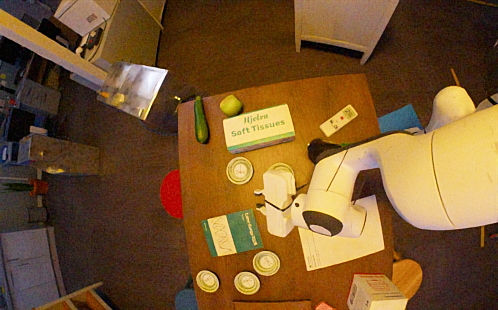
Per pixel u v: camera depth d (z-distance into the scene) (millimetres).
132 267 1544
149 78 723
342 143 607
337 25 1044
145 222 1565
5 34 415
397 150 189
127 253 1572
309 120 668
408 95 1268
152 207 1567
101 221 1685
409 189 152
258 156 686
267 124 621
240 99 727
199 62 1662
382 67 1337
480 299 839
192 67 1669
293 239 627
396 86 1297
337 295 567
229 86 1564
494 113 80
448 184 112
